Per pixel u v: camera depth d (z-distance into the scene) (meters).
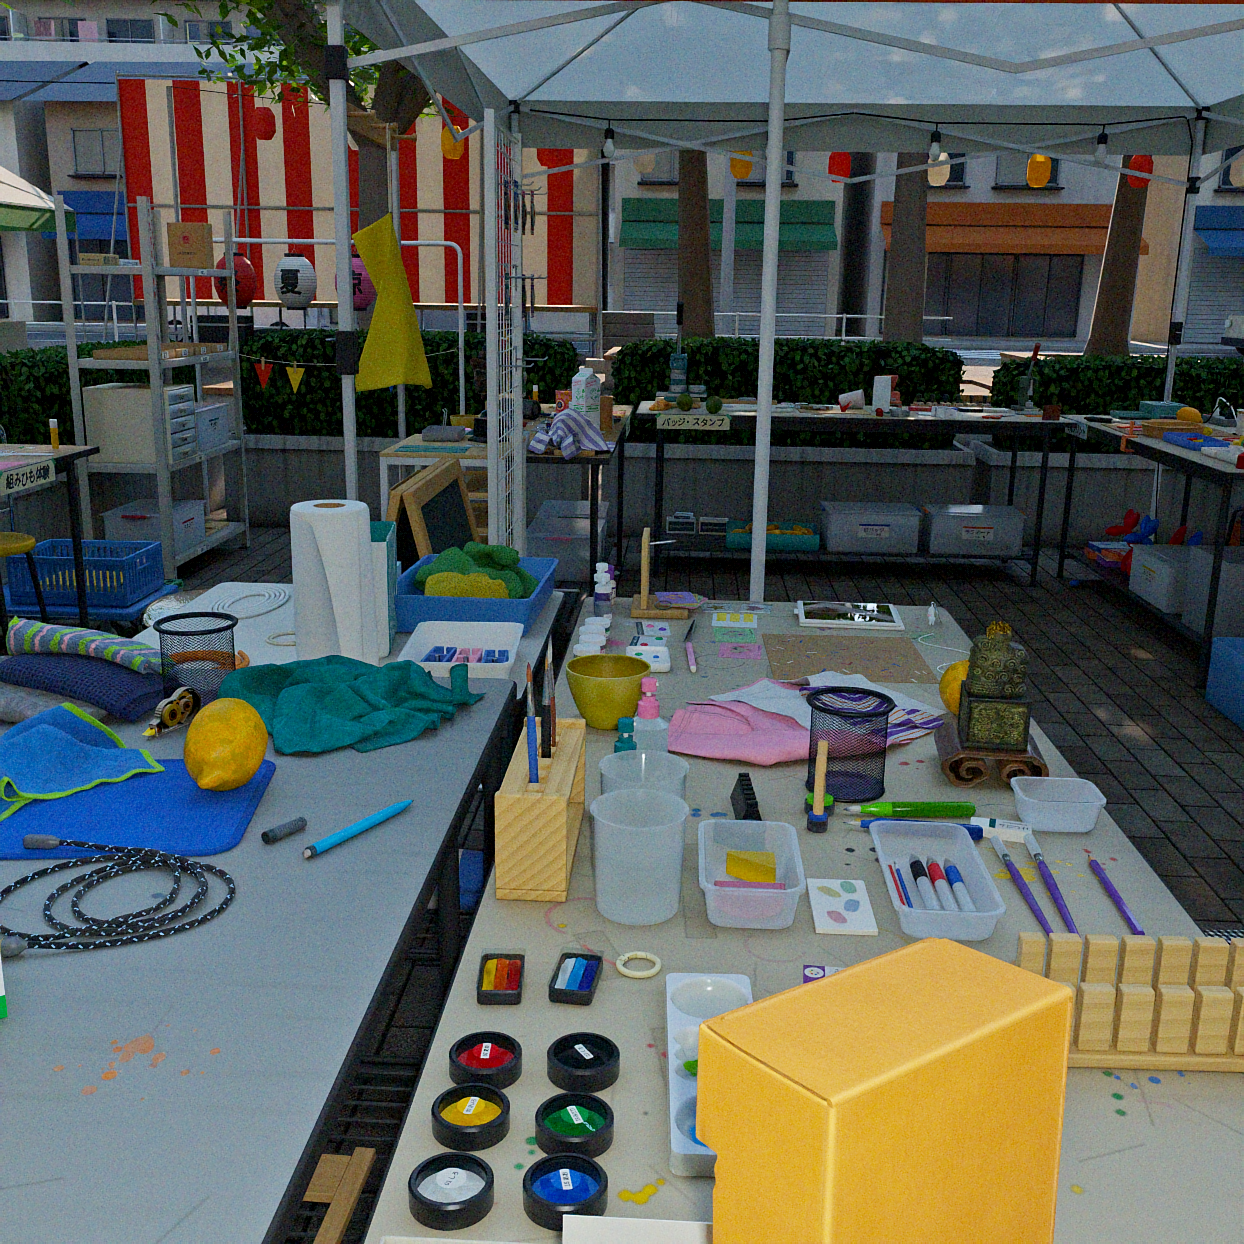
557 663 4.204
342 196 2.888
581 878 1.117
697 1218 0.710
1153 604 4.604
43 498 5.051
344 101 2.848
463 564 2.039
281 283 5.749
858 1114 0.409
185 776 1.218
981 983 0.483
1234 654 3.725
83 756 1.225
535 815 1.053
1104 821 1.256
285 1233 0.659
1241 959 0.910
